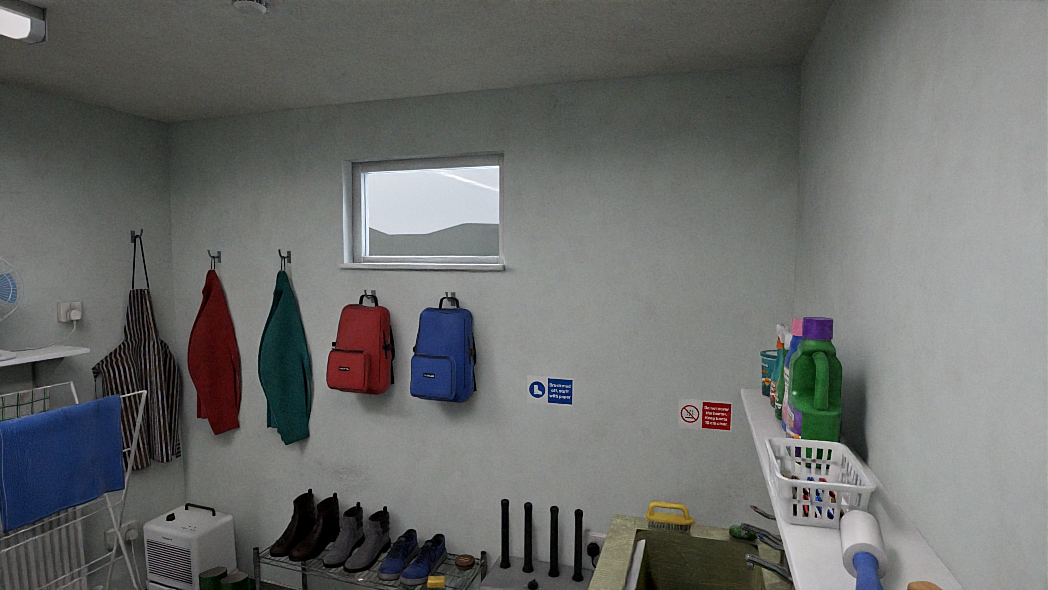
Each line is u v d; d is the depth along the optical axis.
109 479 1.914
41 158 2.236
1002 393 0.591
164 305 2.817
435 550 2.327
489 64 1.970
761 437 1.236
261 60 1.911
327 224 2.550
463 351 2.244
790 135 1.949
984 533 0.614
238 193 2.692
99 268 2.490
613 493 2.238
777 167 1.969
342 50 1.827
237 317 2.750
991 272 0.623
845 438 1.224
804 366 1.090
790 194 1.963
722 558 1.742
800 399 1.079
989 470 0.611
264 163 2.632
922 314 0.823
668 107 2.066
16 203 2.154
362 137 2.462
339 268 2.547
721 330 2.068
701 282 2.077
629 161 2.123
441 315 2.276
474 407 2.395
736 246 2.031
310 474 2.686
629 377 2.185
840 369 1.073
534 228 2.256
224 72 2.031
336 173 2.516
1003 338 0.593
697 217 2.064
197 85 2.183
